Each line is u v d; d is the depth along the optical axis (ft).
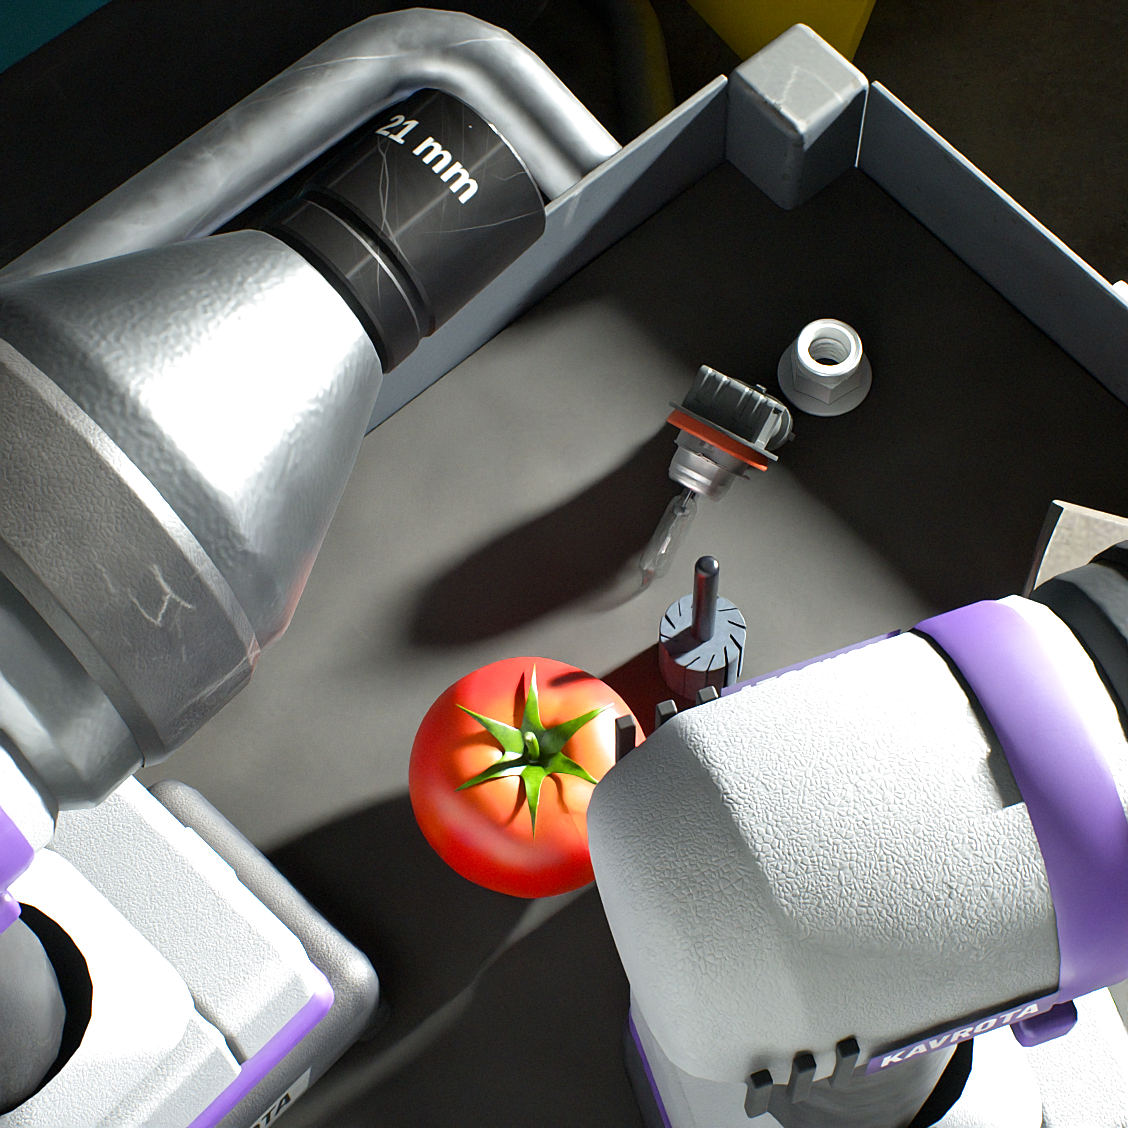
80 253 2.102
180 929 1.695
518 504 2.122
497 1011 1.927
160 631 1.180
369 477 2.137
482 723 1.867
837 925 1.106
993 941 1.124
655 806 1.138
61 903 1.665
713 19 5.648
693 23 5.674
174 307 1.220
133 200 2.124
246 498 1.202
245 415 1.210
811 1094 1.472
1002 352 2.176
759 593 2.079
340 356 1.267
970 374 2.167
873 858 1.108
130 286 1.226
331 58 2.185
